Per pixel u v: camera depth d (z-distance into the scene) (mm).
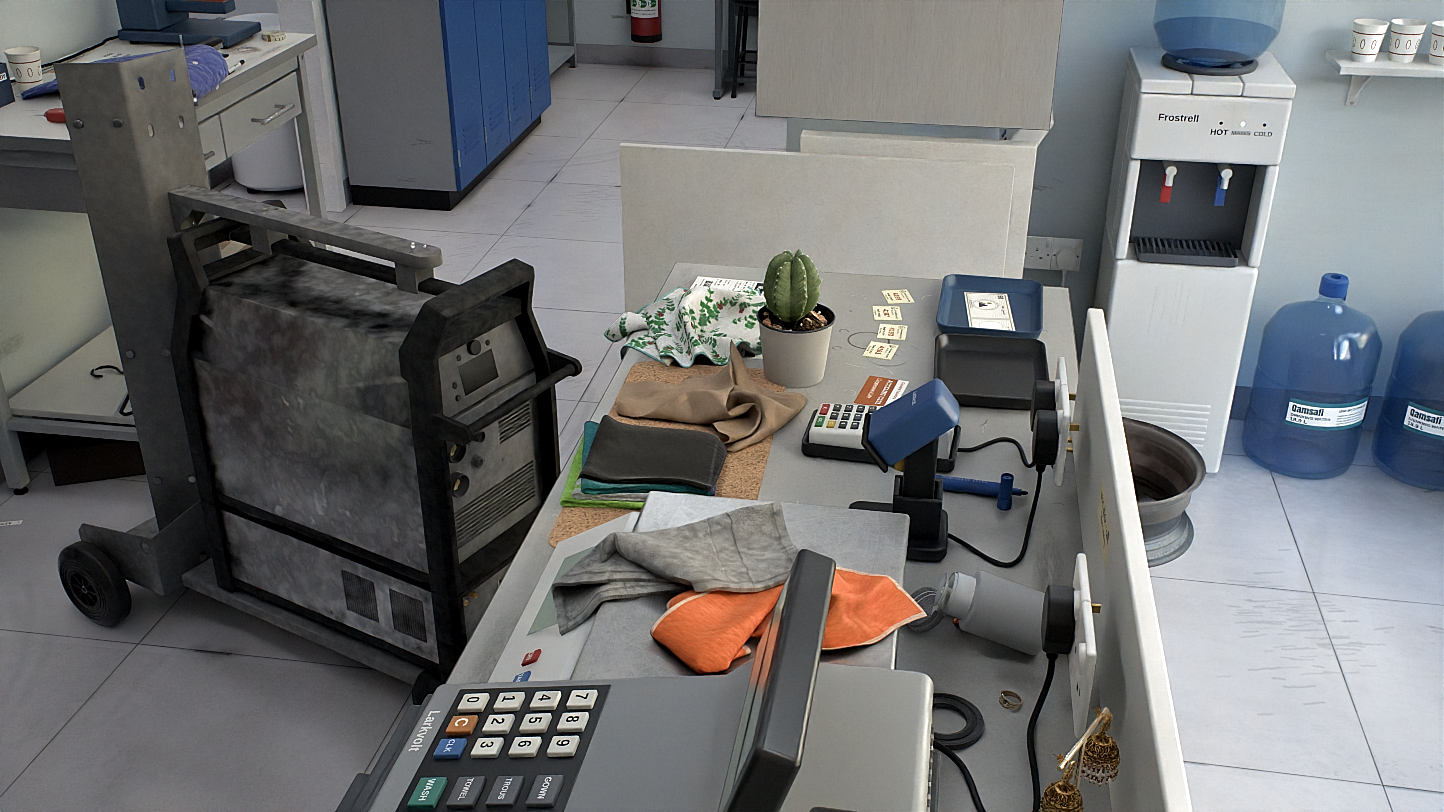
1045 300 2109
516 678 1212
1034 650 1316
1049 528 1541
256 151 5192
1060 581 1451
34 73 3182
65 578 2876
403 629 2535
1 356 3372
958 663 1329
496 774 985
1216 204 3208
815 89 2953
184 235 2476
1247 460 3541
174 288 2652
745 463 1660
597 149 5852
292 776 2509
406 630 2528
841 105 2956
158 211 2580
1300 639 2883
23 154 2935
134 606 2964
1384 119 3325
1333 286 3316
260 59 3476
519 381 2473
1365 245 3468
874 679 1007
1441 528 3264
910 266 3055
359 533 2484
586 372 3970
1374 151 3362
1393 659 2828
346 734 2608
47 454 3355
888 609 1230
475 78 5169
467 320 2333
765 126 6167
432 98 4965
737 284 2158
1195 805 2457
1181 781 946
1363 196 3414
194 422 2599
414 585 2462
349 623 2614
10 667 2784
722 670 1146
